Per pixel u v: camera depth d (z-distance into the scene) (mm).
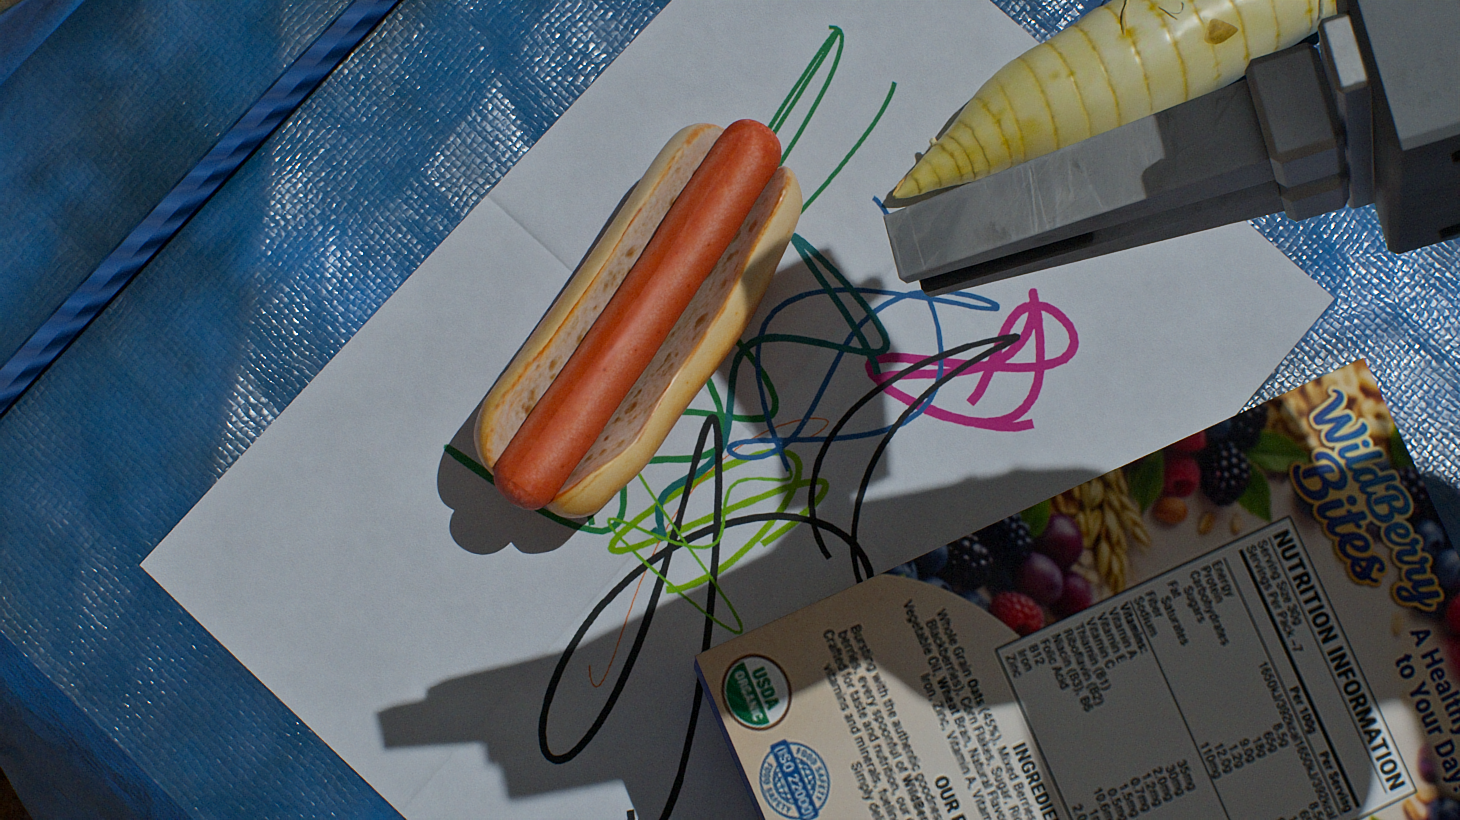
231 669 640
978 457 654
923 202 380
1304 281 665
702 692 640
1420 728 582
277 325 658
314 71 662
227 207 665
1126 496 591
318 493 649
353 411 654
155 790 636
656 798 635
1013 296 663
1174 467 593
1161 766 579
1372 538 590
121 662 640
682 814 634
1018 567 587
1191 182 358
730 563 647
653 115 671
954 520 650
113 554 646
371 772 635
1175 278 664
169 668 640
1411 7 318
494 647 642
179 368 655
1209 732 581
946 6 679
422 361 657
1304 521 591
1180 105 359
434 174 667
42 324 648
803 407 656
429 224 665
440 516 648
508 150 669
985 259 383
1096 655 584
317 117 670
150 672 639
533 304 660
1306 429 595
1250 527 590
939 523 650
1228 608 586
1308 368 660
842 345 659
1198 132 358
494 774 635
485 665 641
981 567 587
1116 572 588
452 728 637
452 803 634
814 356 658
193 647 641
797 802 576
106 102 670
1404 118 317
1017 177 372
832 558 648
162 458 651
